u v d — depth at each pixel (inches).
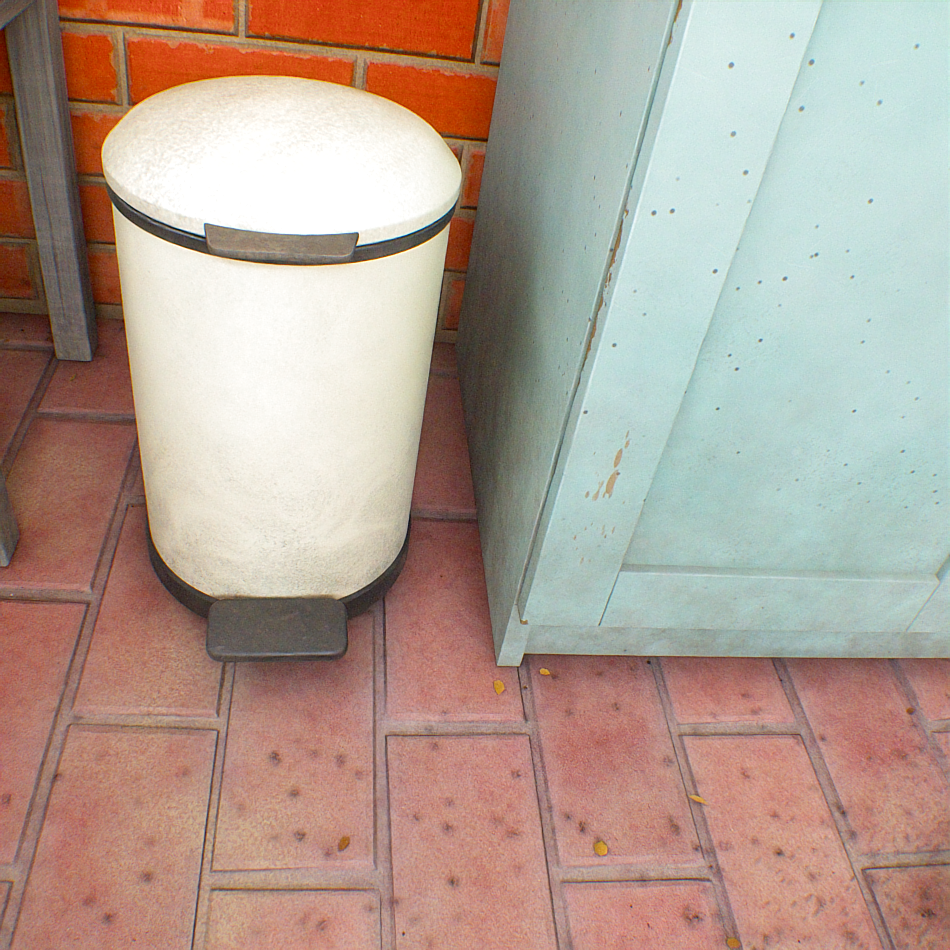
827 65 14.47
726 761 24.33
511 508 24.77
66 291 31.54
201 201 17.10
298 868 20.42
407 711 24.11
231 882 19.97
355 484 22.64
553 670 25.91
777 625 24.25
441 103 31.35
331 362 19.68
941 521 22.44
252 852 20.51
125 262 19.43
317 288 18.31
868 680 27.30
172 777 21.61
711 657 27.17
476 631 26.57
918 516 22.23
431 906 20.15
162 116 18.58
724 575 22.65
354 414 21.04
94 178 32.13
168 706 23.09
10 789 20.67
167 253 18.05
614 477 19.95
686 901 21.10
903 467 21.00
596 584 22.41
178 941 18.72
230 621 23.31
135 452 30.39
